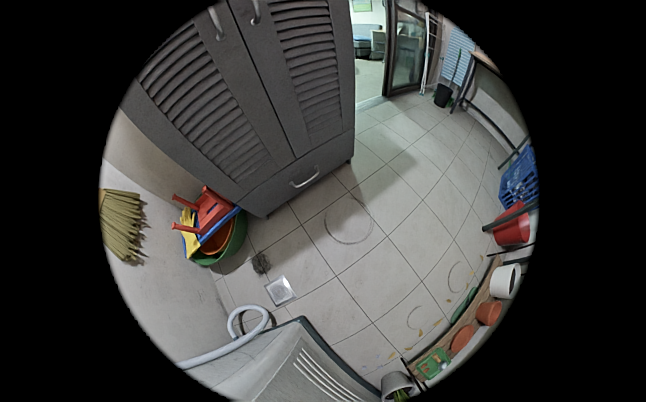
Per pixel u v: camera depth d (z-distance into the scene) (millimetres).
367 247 586
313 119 398
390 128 870
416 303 421
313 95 328
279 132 365
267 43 154
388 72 832
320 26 161
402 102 1014
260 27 114
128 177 248
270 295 545
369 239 599
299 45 195
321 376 192
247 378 84
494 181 525
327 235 641
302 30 158
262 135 340
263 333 389
